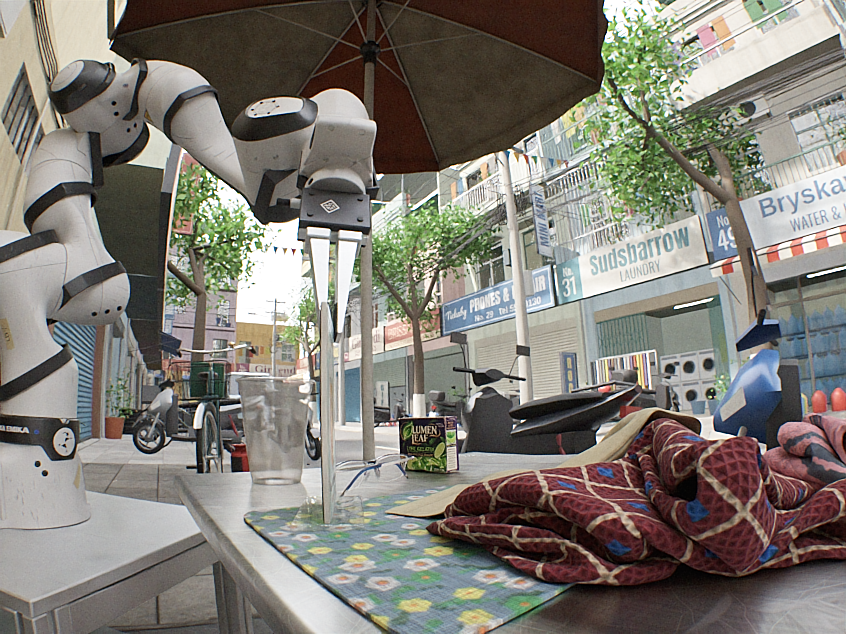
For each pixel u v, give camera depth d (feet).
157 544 1.349
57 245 1.574
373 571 0.634
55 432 1.432
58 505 1.370
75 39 8.344
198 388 11.065
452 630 0.430
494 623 0.441
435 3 4.858
